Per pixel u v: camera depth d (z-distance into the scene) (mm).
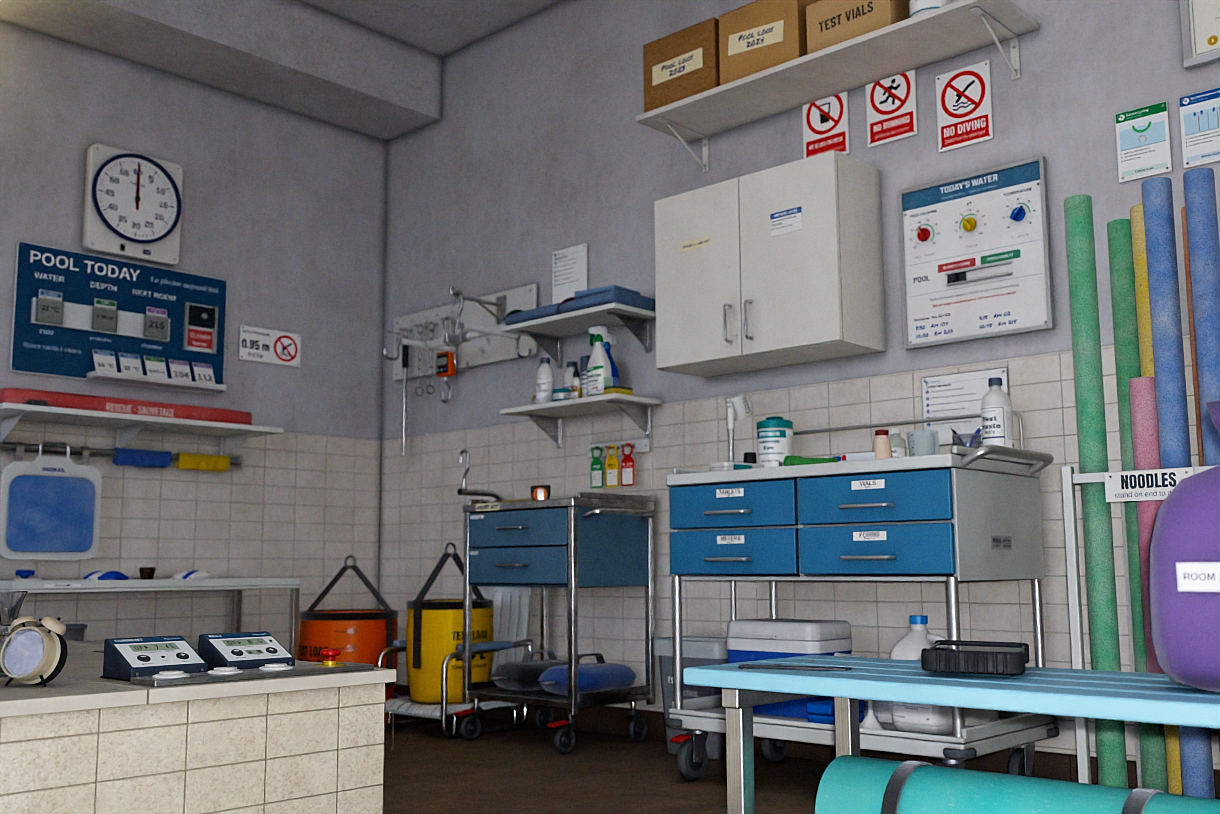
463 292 5246
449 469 5197
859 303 3649
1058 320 3370
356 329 5525
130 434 4580
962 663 1689
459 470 5149
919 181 3718
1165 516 1514
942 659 1700
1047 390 3370
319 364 5359
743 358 3853
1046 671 1775
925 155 3712
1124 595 3173
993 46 3585
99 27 4524
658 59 4149
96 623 4517
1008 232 3478
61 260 4540
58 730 1887
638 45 4630
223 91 5129
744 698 1821
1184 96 3179
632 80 4635
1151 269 2796
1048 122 3443
